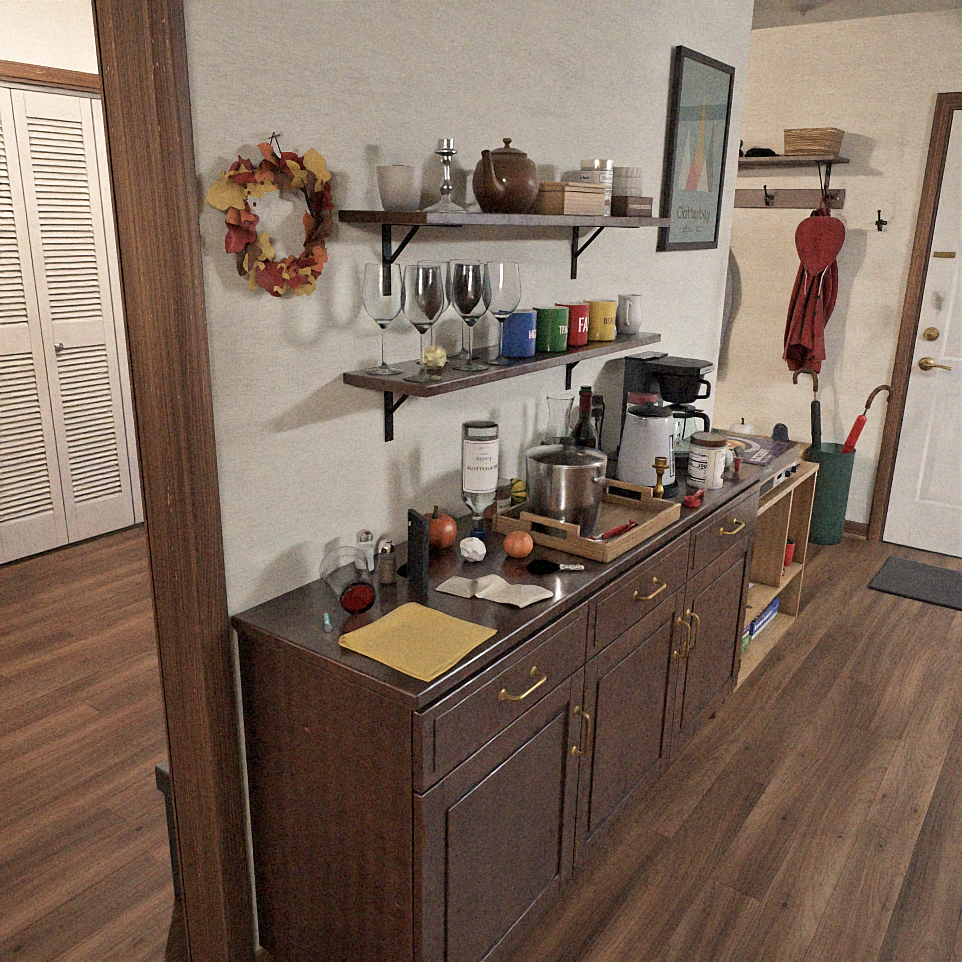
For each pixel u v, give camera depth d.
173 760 1.634
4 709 2.737
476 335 1.980
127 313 1.391
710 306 3.115
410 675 1.341
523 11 1.898
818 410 4.223
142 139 1.268
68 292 3.835
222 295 1.393
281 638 1.455
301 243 1.507
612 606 1.811
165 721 1.614
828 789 2.433
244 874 1.662
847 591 3.748
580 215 1.937
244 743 1.620
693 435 2.321
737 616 2.617
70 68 3.631
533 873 1.750
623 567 1.823
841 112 4.003
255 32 1.352
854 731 2.714
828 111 4.034
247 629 1.505
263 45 1.368
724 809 2.341
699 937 1.921
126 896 2.002
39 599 3.511
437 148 1.751
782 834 2.250
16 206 3.586
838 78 3.979
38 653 3.085
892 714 2.812
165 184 1.263
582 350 1.986
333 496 1.692
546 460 1.870
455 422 1.977
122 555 3.975
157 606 1.541
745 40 2.925
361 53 1.538
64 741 2.579
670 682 2.209
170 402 1.376
